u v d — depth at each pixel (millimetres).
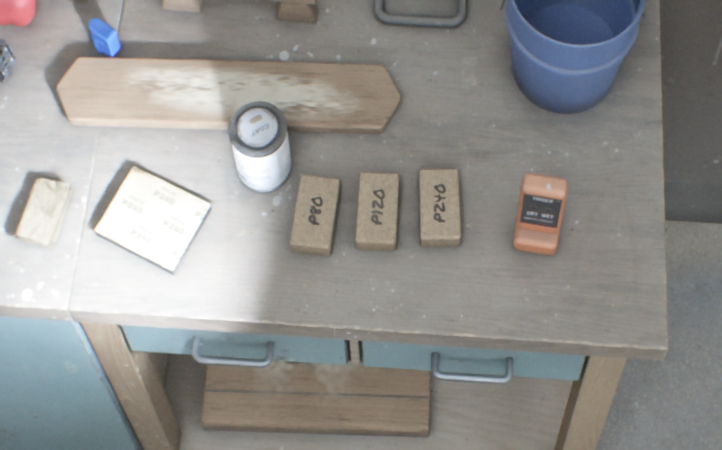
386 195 1915
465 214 1933
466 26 2071
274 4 2090
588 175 1959
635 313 1866
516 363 2021
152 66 2021
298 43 2059
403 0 2093
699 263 2867
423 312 1868
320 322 1862
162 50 2055
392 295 1879
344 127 1977
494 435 2546
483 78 2031
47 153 1979
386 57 2048
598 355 1877
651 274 1891
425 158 1972
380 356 2035
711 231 2899
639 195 1945
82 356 2087
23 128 1997
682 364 2769
